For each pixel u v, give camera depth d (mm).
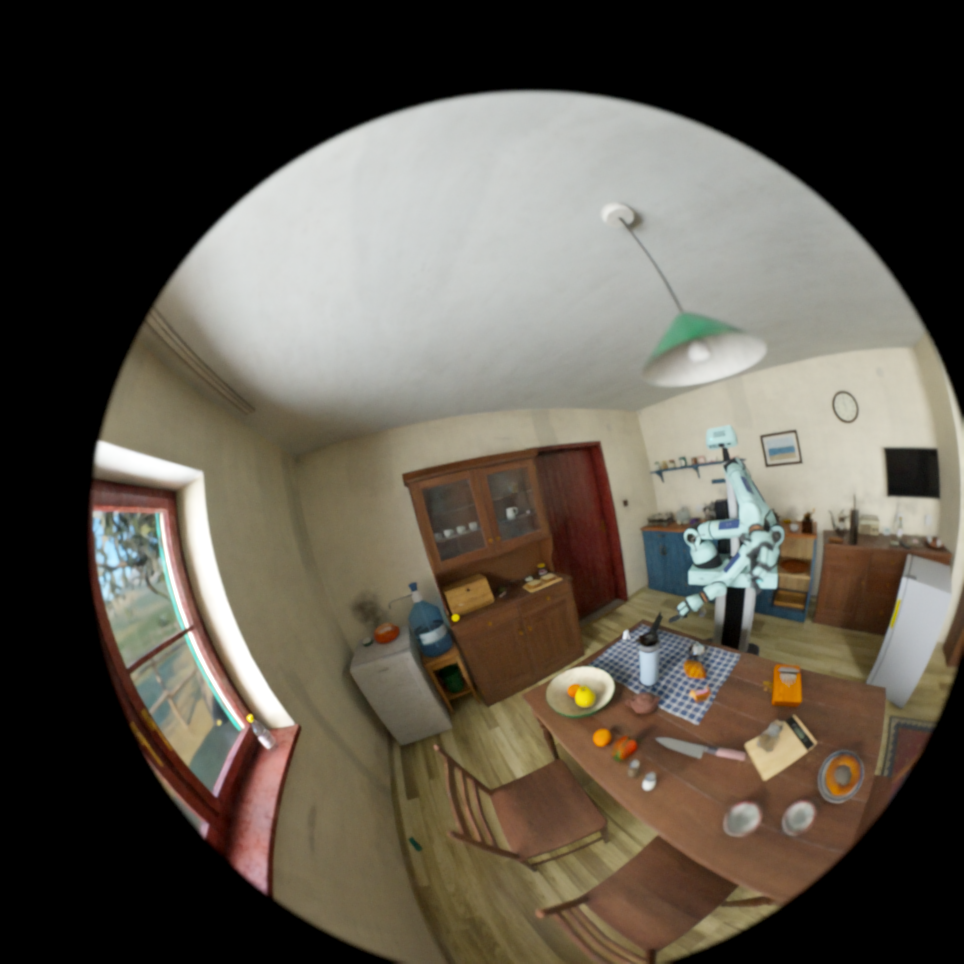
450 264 472
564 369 1553
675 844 235
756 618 1817
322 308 408
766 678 622
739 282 482
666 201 196
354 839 340
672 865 233
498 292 680
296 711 627
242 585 589
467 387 1513
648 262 518
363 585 1727
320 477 1514
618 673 1022
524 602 1945
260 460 864
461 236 362
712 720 591
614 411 2874
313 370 686
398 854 455
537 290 704
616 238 412
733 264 384
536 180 182
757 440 1823
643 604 2907
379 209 161
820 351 752
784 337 803
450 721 1638
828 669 816
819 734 262
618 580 3136
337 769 637
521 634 1907
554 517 2706
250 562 687
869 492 814
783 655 1240
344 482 1619
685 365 499
